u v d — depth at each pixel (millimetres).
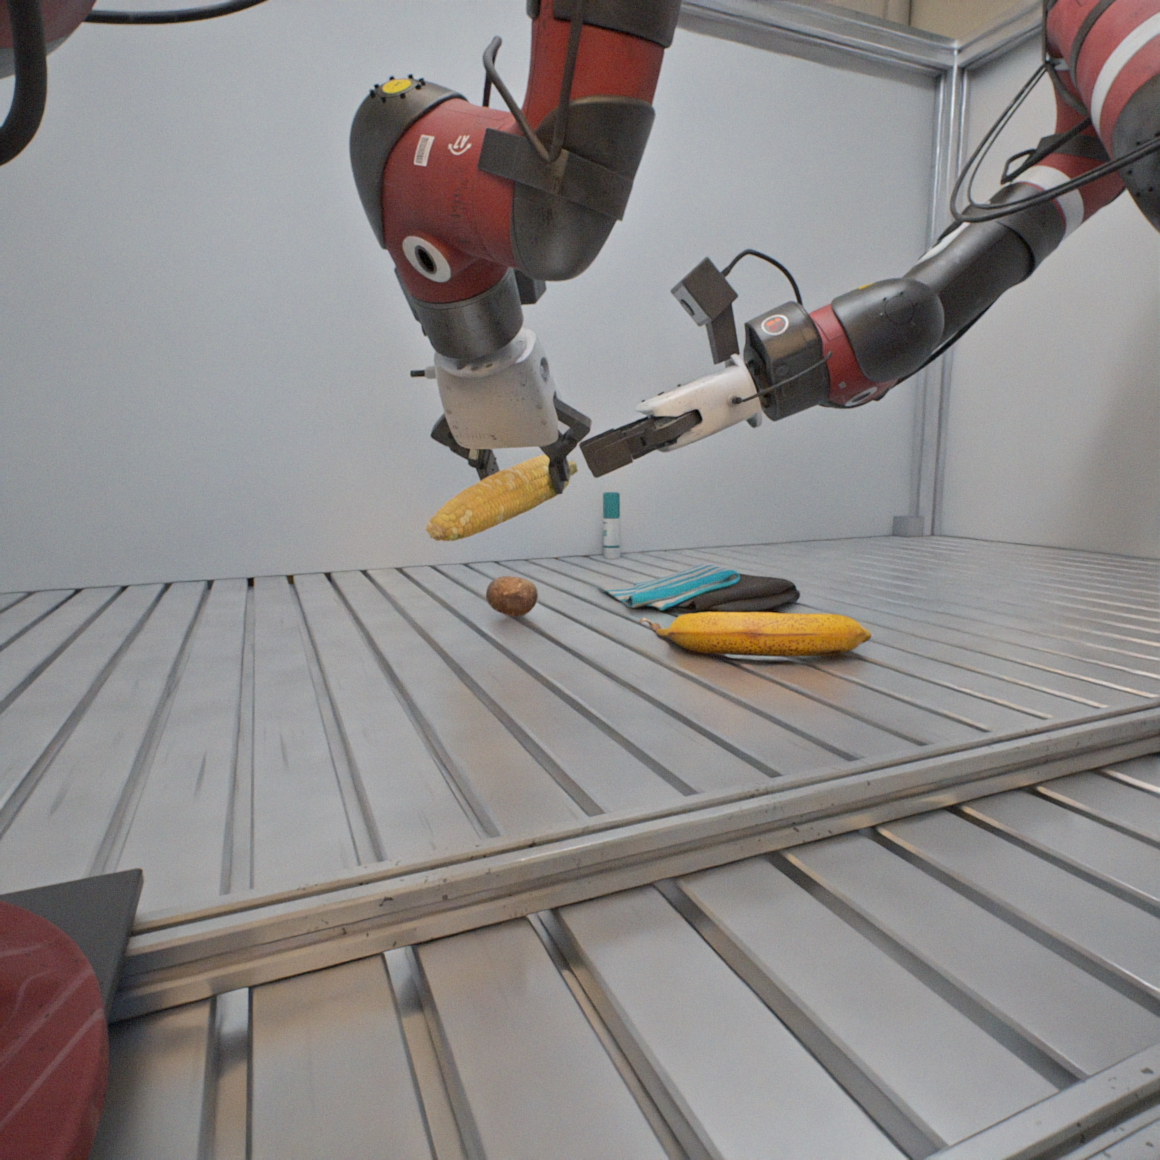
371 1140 167
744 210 1170
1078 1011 203
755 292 1200
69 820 317
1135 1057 162
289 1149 165
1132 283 1055
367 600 803
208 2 860
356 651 591
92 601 813
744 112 1145
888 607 740
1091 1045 191
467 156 440
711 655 583
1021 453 1227
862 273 1277
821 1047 200
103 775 362
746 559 1090
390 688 495
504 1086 181
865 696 469
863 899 255
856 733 407
